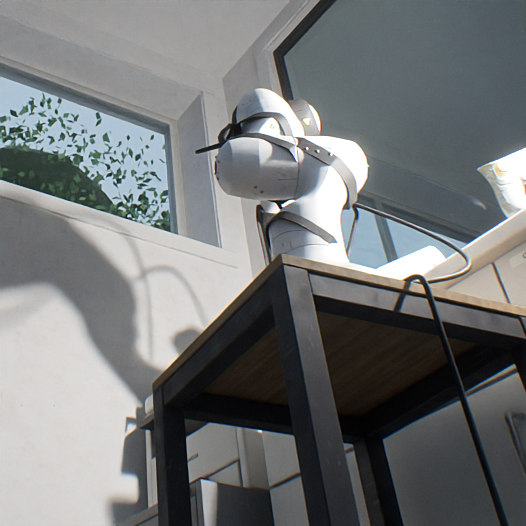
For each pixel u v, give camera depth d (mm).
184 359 1075
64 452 1952
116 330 2261
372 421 1191
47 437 1956
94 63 3084
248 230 2787
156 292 2424
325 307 895
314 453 744
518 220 1130
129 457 2029
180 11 3074
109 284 2355
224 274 2616
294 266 892
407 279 945
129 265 2440
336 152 1258
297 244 1143
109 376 2153
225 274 2619
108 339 2228
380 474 1164
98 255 2405
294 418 790
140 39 3185
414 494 1174
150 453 1986
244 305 951
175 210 2988
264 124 1340
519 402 1066
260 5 3051
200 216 2875
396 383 1127
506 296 1143
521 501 1020
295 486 1411
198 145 3072
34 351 2090
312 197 1193
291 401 802
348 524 705
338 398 1167
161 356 2280
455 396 1081
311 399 779
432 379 1093
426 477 1164
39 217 2387
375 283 920
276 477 1464
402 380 1119
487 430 1097
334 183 1223
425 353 1054
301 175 1249
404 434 1226
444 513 1118
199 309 2465
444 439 1156
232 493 1536
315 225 1156
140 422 2011
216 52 3237
